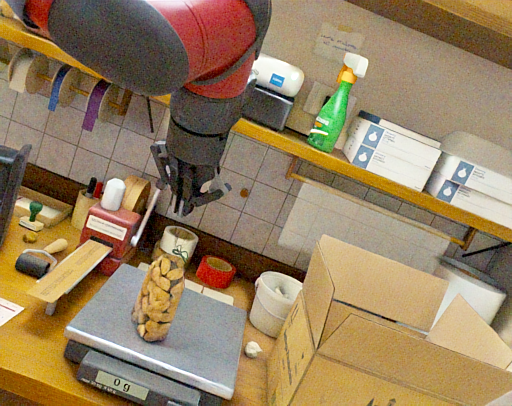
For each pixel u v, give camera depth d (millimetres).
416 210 1335
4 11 1181
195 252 1403
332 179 1330
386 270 1020
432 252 1362
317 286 873
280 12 1241
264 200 1359
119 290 958
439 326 1007
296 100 1294
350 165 1059
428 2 937
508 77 1241
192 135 560
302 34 1251
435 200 1065
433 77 1254
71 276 937
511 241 1076
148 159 1353
